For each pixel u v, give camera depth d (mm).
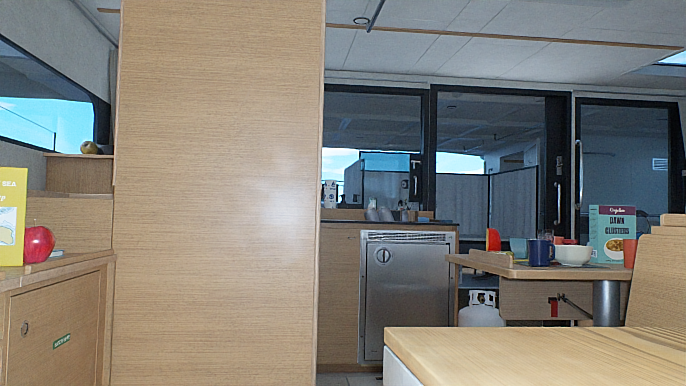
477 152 8609
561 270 1760
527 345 578
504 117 5510
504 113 5374
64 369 1197
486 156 8555
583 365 502
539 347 570
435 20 2859
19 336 984
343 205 3682
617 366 502
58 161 2399
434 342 579
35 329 1048
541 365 498
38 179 2324
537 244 1866
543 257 1860
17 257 1103
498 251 2142
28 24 2191
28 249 1152
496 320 3258
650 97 4162
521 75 3893
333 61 3662
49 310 1109
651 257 1121
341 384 2849
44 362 1093
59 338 1161
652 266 1117
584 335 638
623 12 2686
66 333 1202
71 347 1234
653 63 3503
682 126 4134
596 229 2125
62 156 2361
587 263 2091
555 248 1939
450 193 6642
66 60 2581
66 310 1198
